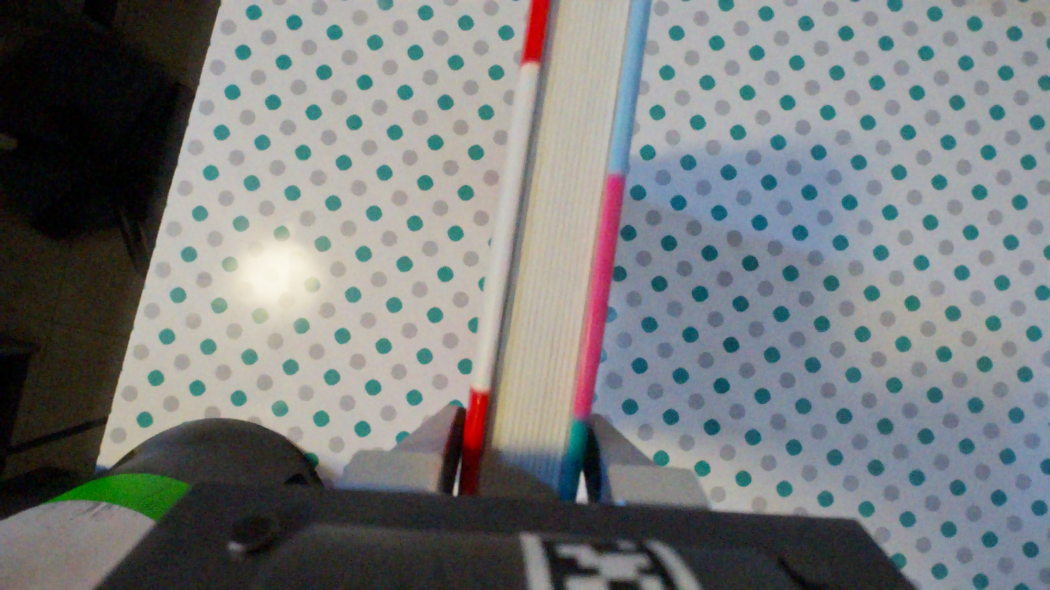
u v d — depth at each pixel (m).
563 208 0.103
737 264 0.305
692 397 0.302
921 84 0.309
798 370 0.303
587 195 0.103
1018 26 0.310
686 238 0.305
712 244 0.305
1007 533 0.301
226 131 0.304
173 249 0.302
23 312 1.061
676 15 0.309
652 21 0.308
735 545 0.066
